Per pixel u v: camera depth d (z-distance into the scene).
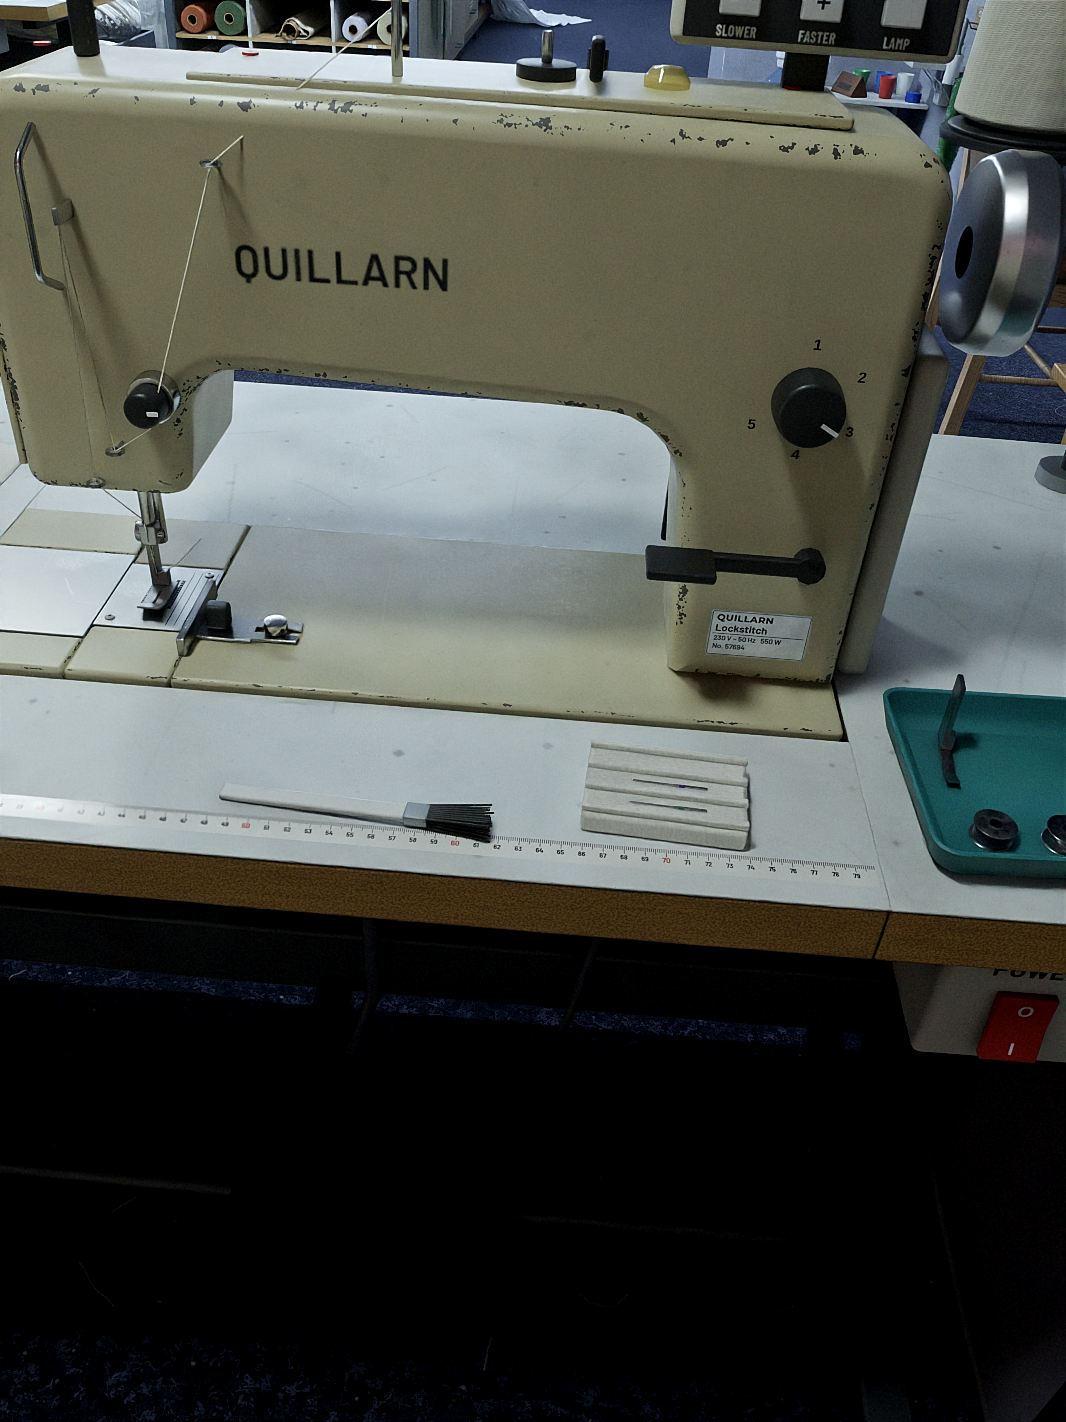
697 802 0.558
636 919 0.539
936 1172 1.239
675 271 0.514
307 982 1.094
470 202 0.502
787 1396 1.088
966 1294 1.121
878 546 0.608
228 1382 1.073
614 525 0.801
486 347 0.541
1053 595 0.757
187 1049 1.364
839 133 0.487
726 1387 1.092
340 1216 1.129
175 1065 1.345
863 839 0.561
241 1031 1.388
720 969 1.046
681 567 0.572
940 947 0.538
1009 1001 0.569
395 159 0.493
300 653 0.653
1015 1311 1.011
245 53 0.530
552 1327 1.130
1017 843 0.558
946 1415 1.080
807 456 0.564
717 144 0.484
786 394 0.528
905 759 0.578
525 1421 1.060
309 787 0.570
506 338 0.538
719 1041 1.413
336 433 0.897
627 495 0.838
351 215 0.508
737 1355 1.117
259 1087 1.201
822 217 0.496
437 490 0.829
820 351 0.532
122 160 0.500
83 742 0.588
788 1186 1.263
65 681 0.628
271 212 0.510
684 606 0.624
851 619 0.638
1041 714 0.629
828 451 0.562
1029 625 0.725
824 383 0.524
